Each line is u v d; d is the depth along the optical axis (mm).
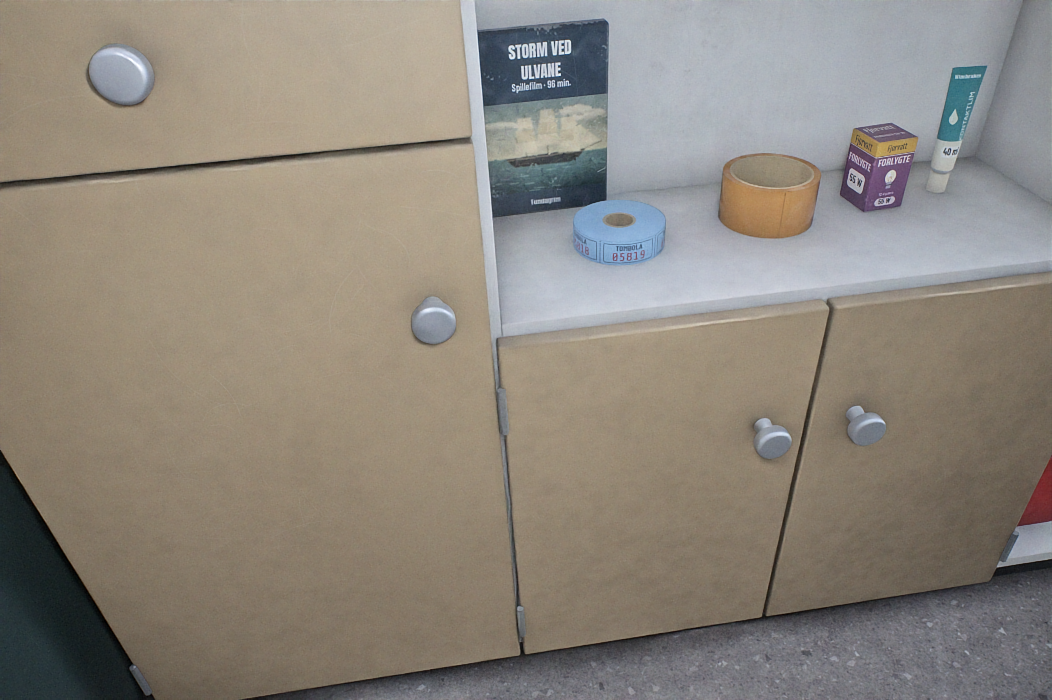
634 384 697
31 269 552
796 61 804
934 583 958
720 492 800
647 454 752
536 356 663
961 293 691
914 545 905
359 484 720
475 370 662
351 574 792
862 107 845
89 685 871
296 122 519
